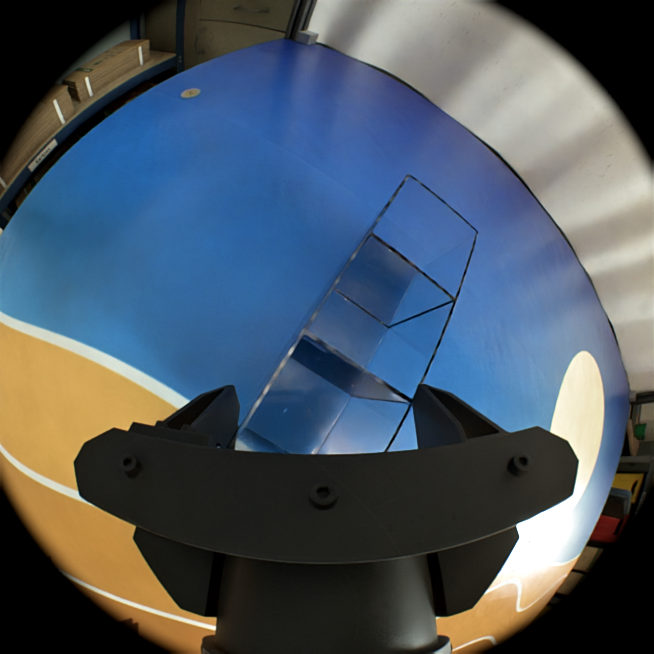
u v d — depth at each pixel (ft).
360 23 0.793
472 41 0.616
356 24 0.810
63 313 0.473
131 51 1.246
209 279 0.608
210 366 0.571
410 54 0.905
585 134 0.631
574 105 0.541
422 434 0.339
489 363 0.784
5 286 0.389
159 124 0.648
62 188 0.508
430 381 0.709
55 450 0.387
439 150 0.965
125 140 0.603
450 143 1.013
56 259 0.483
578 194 0.934
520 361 0.834
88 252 0.522
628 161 0.478
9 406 0.338
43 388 0.412
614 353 1.274
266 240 0.665
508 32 0.422
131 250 0.563
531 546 0.711
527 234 1.031
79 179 0.534
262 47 0.892
